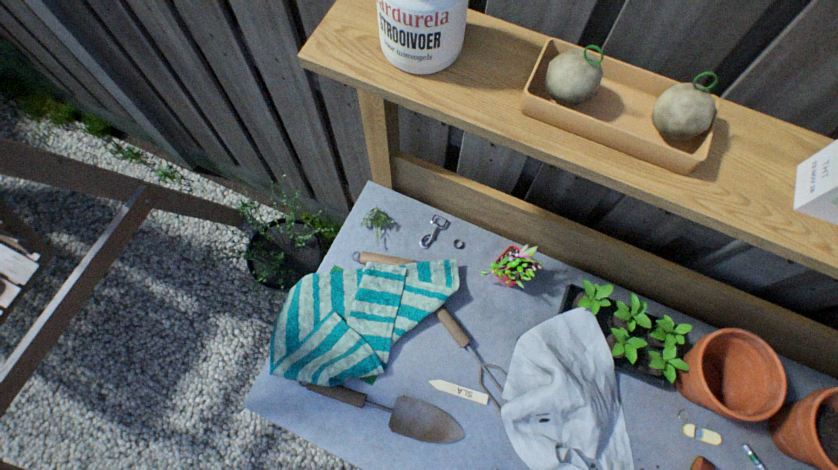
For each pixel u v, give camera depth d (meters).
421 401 0.889
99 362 1.747
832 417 0.832
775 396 0.787
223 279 1.872
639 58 0.608
